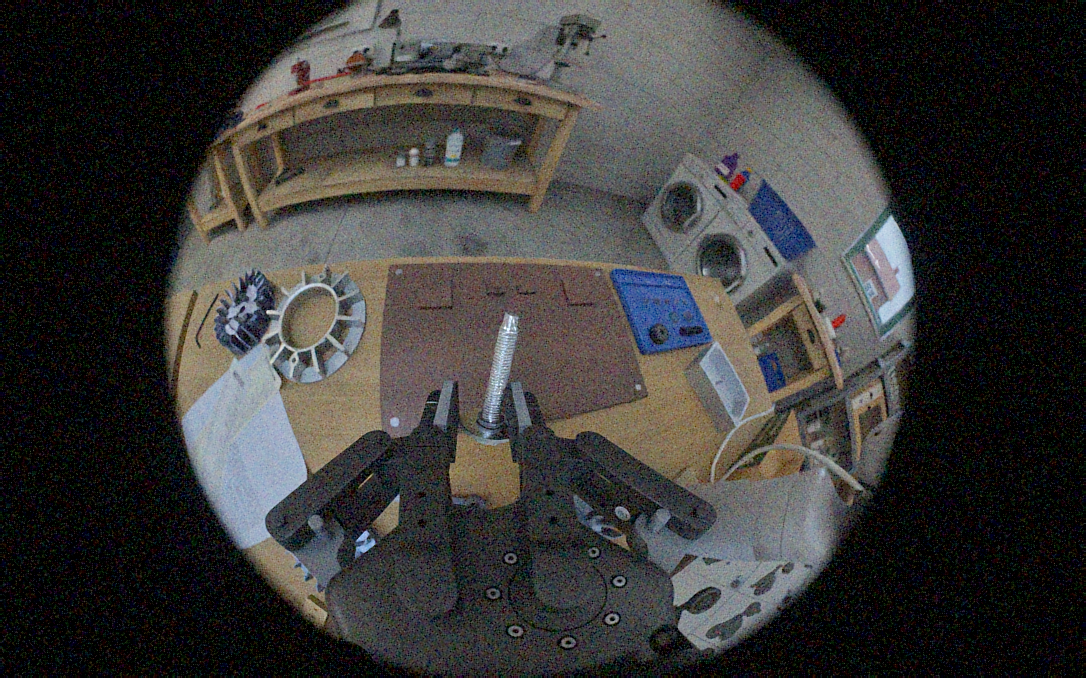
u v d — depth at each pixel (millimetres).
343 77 517
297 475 142
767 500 118
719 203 1384
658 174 2149
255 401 152
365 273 281
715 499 177
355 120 1067
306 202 1191
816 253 1030
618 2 574
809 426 925
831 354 726
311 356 206
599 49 988
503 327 113
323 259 1063
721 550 128
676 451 292
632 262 1808
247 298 176
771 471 317
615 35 862
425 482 54
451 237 1400
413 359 247
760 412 387
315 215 1170
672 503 56
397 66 643
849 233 693
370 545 131
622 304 385
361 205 1323
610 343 335
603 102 1424
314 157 1102
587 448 82
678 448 295
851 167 459
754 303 1469
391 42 641
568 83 1259
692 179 1557
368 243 1206
